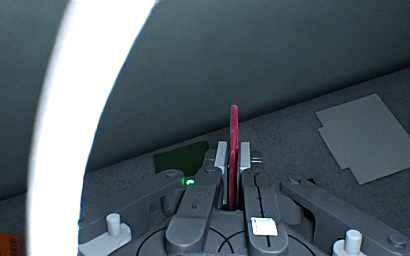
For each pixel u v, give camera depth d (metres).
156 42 0.485
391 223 0.605
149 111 0.618
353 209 0.128
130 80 0.534
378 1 0.571
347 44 0.648
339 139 0.696
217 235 0.117
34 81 0.472
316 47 0.623
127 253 0.109
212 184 0.139
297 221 0.150
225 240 0.114
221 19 0.490
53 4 0.387
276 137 0.715
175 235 0.104
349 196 0.636
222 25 0.500
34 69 0.454
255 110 0.743
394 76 0.775
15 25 0.393
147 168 0.700
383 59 0.741
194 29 0.489
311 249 0.109
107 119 0.597
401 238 0.110
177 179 0.153
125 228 0.132
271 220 0.114
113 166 0.709
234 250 0.109
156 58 0.512
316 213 0.133
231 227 0.121
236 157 0.194
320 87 0.753
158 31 0.470
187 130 0.719
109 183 0.689
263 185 0.147
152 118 0.640
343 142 0.691
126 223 0.138
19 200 0.685
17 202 0.683
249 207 0.122
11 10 0.377
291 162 0.682
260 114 0.766
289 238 0.115
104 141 0.651
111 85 0.529
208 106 0.669
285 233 0.104
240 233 0.117
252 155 0.189
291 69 0.656
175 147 0.721
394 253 0.106
